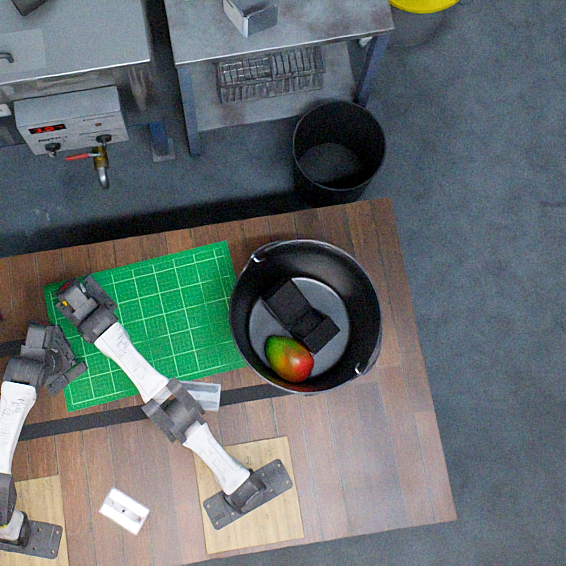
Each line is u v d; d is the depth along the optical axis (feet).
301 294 8.838
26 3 8.969
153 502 8.607
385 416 8.744
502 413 11.158
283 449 8.659
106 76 9.230
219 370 8.837
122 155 11.873
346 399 8.779
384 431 8.716
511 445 11.081
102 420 8.763
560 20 12.190
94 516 8.588
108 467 8.675
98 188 11.785
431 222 11.648
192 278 9.024
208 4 9.259
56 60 9.026
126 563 8.502
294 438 8.710
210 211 11.707
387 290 8.990
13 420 7.440
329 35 9.177
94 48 9.048
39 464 8.688
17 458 8.702
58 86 9.272
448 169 11.789
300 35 9.180
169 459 8.683
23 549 8.475
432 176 11.772
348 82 11.303
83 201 11.752
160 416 7.563
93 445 8.717
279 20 9.216
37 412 8.786
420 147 11.853
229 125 11.205
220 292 8.992
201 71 11.353
